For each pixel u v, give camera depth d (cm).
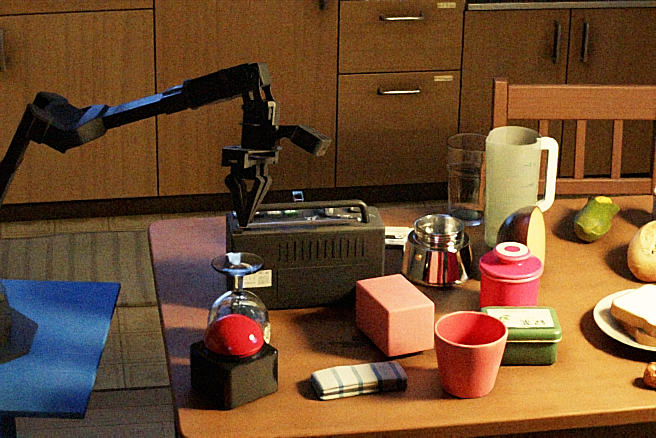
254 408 231.7
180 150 448.1
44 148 441.3
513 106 333.3
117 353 388.1
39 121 233.7
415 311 242.9
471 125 459.3
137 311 408.1
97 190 448.9
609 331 250.2
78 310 266.4
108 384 374.6
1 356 249.8
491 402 234.2
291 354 246.3
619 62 458.7
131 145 445.1
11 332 257.0
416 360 245.2
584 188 339.4
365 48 444.7
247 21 436.0
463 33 447.9
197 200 462.7
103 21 429.4
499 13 446.8
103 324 262.1
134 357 386.5
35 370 247.9
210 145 449.0
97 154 444.6
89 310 266.5
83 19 428.2
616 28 454.2
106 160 445.7
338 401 233.9
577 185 339.2
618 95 334.0
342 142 455.0
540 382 239.6
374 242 256.9
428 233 266.4
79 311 266.1
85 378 246.1
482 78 453.9
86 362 250.6
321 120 451.3
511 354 243.0
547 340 241.8
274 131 229.2
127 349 390.0
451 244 267.1
